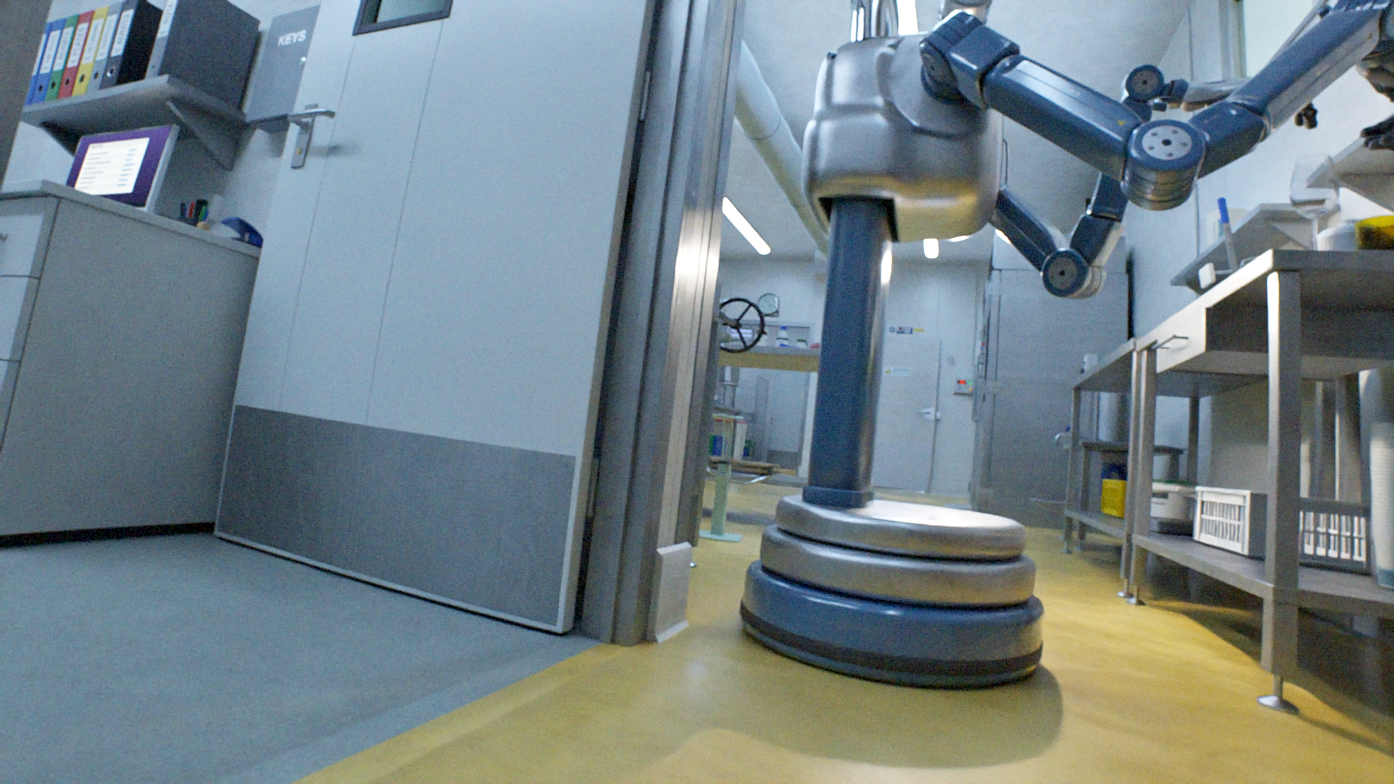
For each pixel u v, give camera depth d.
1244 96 0.963
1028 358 4.953
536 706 0.879
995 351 5.052
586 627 1.231
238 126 2.019
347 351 1.453
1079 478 4.698
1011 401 4.952
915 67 1.405
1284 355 1.172
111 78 1.882
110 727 0.644
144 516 1.411
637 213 1.327
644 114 1.353
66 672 0.746
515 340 1.314
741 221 8.542
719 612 1.526
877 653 1.117
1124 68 4.326
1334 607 1.085
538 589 1.218
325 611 1.136
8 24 0.346
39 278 1.210
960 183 1.342
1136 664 1.321
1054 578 2.422
